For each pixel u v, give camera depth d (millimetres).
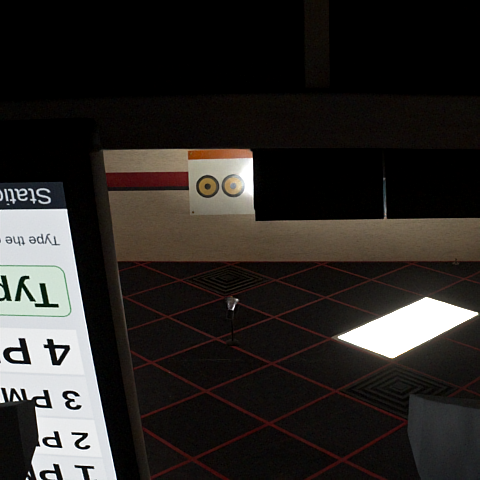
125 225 8092
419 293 7216
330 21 755
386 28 754
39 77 739
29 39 776
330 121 584
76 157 400
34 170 405
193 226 8054
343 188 639
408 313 6765
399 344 6196
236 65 775
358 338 6326
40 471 522
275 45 767
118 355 467
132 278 7733
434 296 7137
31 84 687
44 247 428
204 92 591
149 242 8128
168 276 7768
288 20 757
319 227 7983
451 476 161
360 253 8035
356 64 774
